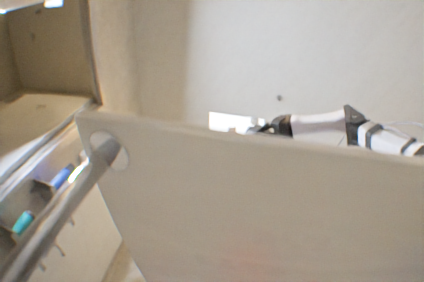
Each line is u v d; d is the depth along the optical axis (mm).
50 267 1253
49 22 1999
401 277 646
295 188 449
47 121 1471
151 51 2258
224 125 2691
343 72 2376
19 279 182
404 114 2600
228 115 2626
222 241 546
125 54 2075
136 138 398
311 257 573
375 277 638
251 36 2205
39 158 1223
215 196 465
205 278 659
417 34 2145
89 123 382
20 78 2334
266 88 2478
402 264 603
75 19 2018
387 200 465
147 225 531
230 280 656
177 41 2215
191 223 515
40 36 2071
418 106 2545
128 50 2110
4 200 916
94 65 1682
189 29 2157
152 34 2167
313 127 865
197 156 415
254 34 2195
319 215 487
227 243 549
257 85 2461
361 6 2041
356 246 548
